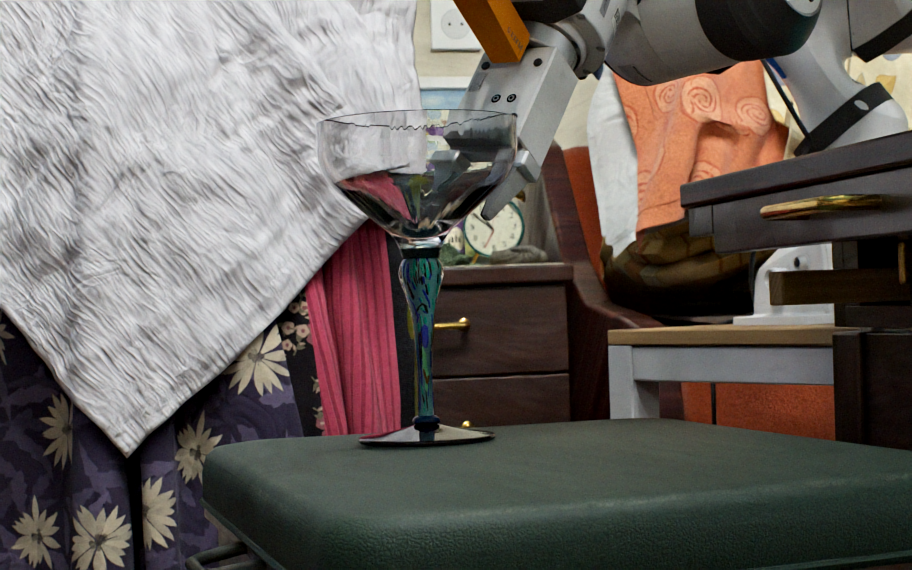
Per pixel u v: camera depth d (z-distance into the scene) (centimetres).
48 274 147.0
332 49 158.6
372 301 160.6
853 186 100.0
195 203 149.1
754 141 202.1
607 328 214.4
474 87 105.1
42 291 147.0
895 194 94.3
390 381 159.8
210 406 150.1
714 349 156.2
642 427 102.0
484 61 106.3
